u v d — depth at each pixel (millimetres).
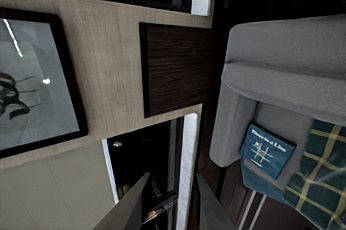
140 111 851
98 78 667
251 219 1669
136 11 651
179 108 1001
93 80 659
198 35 869
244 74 511
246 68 505
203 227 92
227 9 915
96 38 608
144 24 682
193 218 1818
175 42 804
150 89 827
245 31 517
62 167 807
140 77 776
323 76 374
